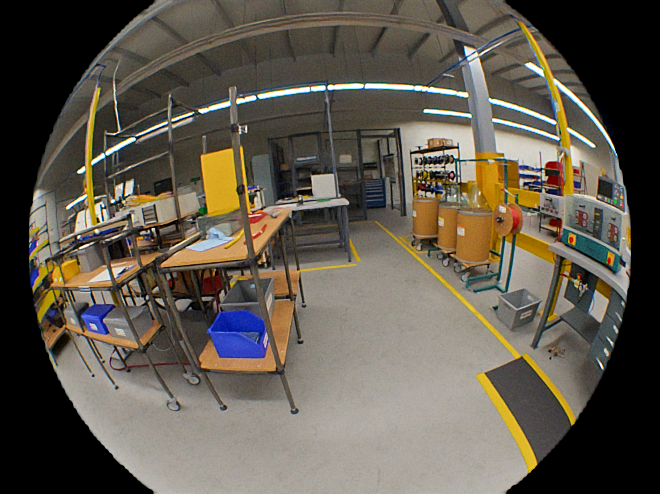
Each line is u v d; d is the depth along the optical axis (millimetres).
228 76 7075
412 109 6725
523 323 1510
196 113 1671
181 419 1019
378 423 1048
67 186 3983
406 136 8018
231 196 1476
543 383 883
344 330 1949
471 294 2181
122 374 1267
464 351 1457
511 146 8098
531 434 584
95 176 5735
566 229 982
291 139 5710
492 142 2677
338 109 6652
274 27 2007
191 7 2453
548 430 510
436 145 3422
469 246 2338
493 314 1781
